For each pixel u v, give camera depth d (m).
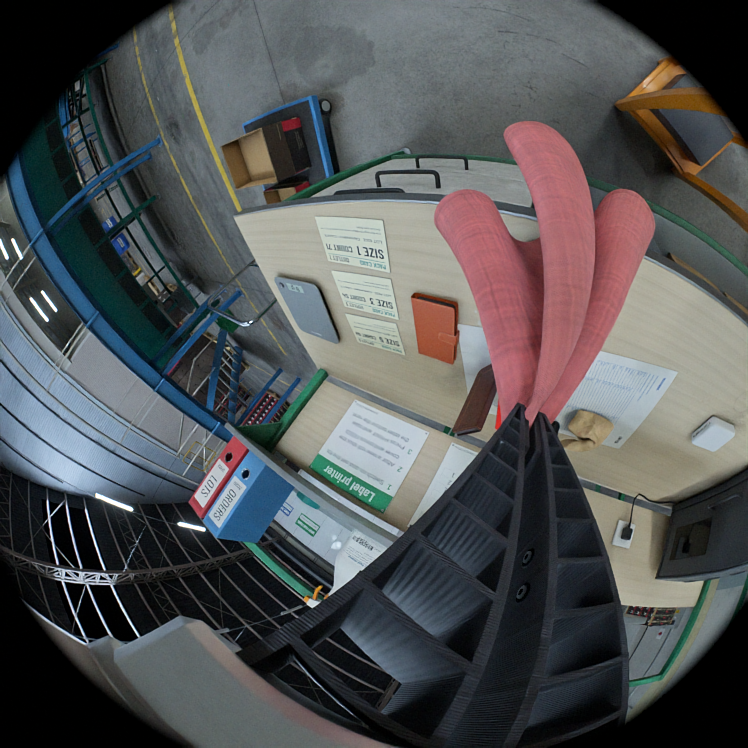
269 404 8.295
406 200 0.321
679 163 0.231
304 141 0.919
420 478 0.755
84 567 2.810
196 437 12.045
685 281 0.157
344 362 0.878
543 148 0.102
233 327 4.304
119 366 7.361
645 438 0.369
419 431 0.845
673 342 0.218
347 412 0.934
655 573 0.334
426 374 0.666
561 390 0.093
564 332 0.080
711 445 0.213
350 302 0.586
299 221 0.452
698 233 0.334
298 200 0.439
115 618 2.186
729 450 0.186
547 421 0.078
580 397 0.420
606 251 0.112
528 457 0.064
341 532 12.691
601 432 0.402
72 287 1.171
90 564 3.213
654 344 0.246
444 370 0.609
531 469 0.060
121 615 2.536
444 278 0.402
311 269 0.562
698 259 0.387
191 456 11.938
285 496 0.747
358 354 0.777
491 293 0.126
